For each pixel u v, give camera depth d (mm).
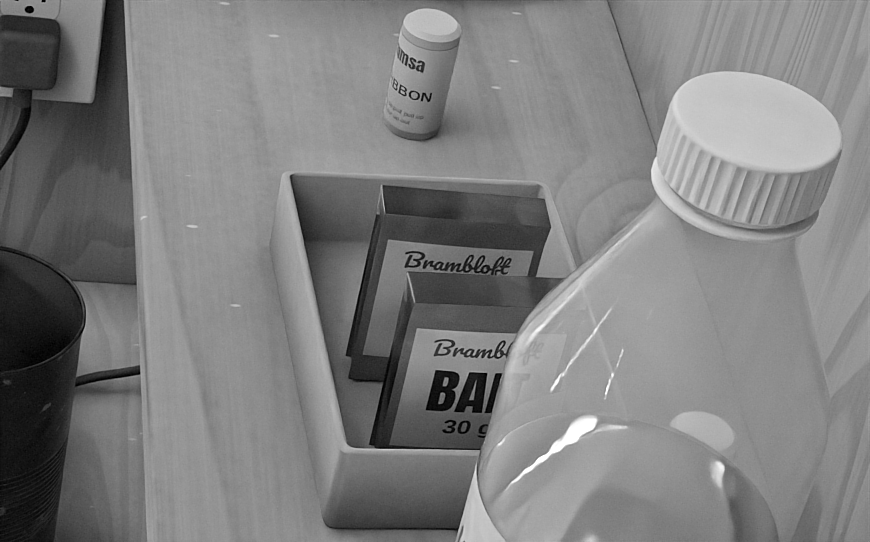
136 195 911
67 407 1223
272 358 840
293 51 996
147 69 966
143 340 844
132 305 1534
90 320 1515
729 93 557
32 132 1464
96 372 1455
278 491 788
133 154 936
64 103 1454
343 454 759
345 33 1014
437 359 770
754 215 543
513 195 893
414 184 882
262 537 770
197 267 872
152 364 827
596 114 1001
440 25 939
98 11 1385
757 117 551
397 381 775
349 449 758
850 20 793
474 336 766
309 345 809
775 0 864
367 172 938
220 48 988
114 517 1383
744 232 547
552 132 984
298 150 941
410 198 795
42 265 1237
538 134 981
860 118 778
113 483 1404
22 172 1482
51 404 1201
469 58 1017
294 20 1015
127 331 1513
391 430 788
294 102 967
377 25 1024
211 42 990
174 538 763
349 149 948
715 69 925
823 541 785
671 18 984
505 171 956
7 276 1249
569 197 950
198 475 787
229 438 804
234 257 881
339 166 938
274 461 799
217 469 791
